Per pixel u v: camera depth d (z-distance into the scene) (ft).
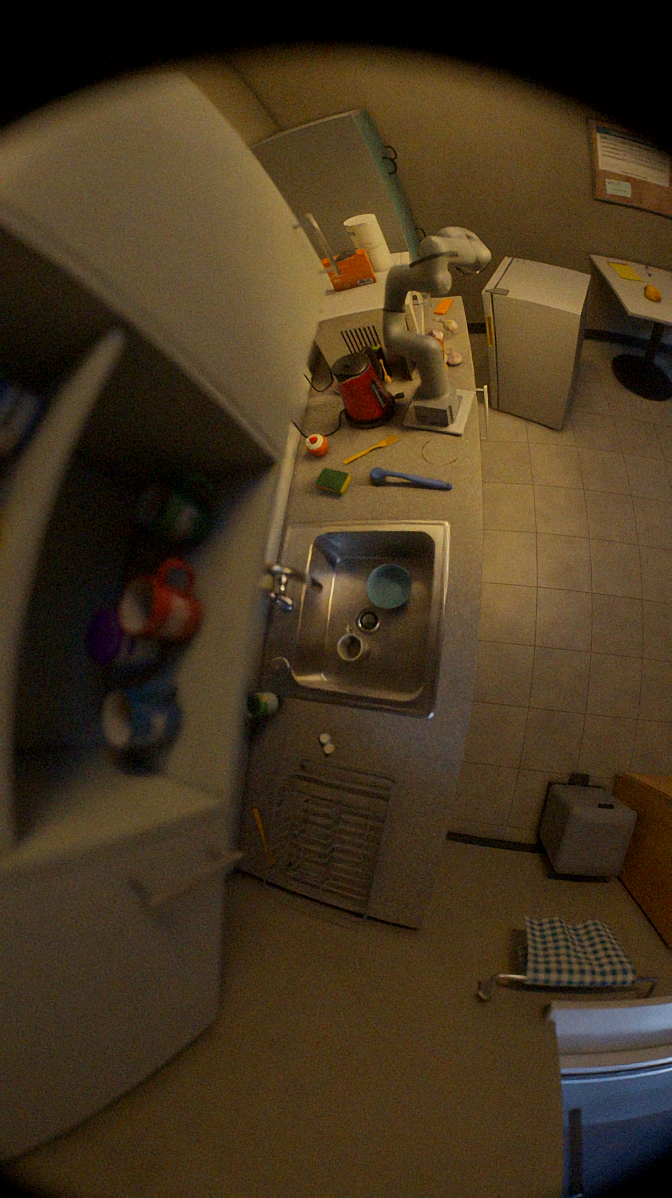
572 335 2.979
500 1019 1.479
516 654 5.241
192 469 1.691
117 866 0.946
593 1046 1.079
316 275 1.586
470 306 5.184
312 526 3.534
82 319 0.655
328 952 2.367
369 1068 1.182
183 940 1.222
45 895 0.690
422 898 2.677
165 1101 0.756
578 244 2.543
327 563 3.851
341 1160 0.521
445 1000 1.769
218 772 1.512
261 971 2.038
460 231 1.447
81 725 1.764
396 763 2.949
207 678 1.590
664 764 3.930
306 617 3.568
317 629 3.790
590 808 3.350
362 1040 1.422
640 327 3.642
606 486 4.722
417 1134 0.657
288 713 3.412
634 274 2.264
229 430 1.341
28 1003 0.521
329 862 2.989
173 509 1.451
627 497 4.541
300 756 3.224
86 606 1.741
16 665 1.385
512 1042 1.233
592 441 4.833
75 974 0.713
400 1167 0.448
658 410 4.138
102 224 0.434
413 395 3.251
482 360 5.833
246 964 2.091
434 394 2.783
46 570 1.484
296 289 1.430
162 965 1.088
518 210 2.383
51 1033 0.542
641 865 2.777
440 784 2.777
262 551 1.574
